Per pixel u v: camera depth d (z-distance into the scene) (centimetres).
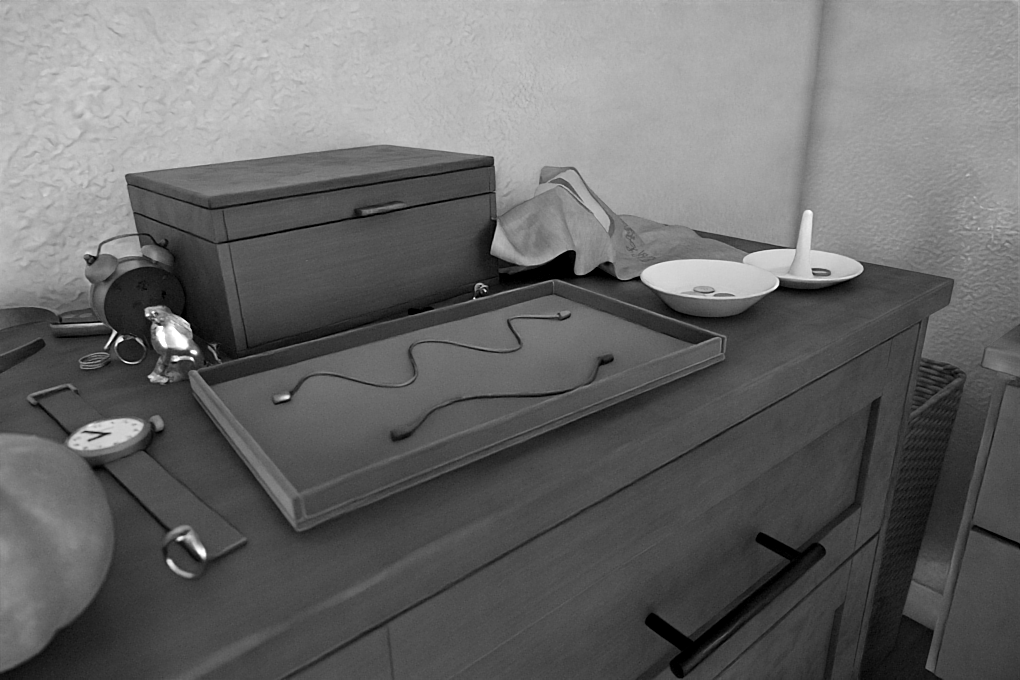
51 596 23.4
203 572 28.4
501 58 83.7
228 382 45.6
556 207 65.6
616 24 94.1
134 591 28.3
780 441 52.3
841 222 131.6
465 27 79.5
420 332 53.1
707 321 55.2
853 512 66.5
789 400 51.5
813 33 124.6
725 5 107.3
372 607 29.1
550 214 64.9
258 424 40.1
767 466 52.0
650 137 104.4
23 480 23.5
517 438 38.2
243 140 67.3
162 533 31.8
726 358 48.4
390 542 30.8
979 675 85.3
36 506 23.4
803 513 60.7
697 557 50.4
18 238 58.0
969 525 83.4
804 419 54.0
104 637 26.1
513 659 39.6
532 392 42.5
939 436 112.4
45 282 60.1
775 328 53.4
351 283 54.6
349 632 28.6
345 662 30.5
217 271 47.9
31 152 57.1
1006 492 77.6
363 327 50.7
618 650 46.7
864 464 66.1
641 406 42.1
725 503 51.0
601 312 56.2
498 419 37.2
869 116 123.1
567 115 92.8
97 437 38.2
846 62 123.7
